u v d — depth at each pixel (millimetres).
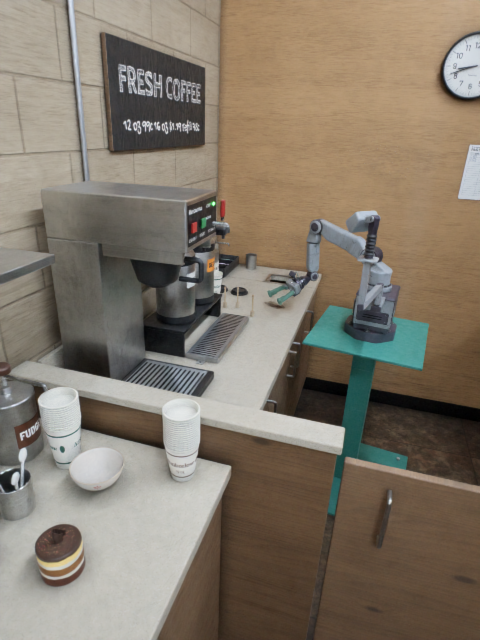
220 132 2661
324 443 1056
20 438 1099
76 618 780
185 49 2083
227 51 2477
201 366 1662
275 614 1372
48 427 1050
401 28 2195
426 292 2655
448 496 1040
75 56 1352
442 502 1051
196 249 1809
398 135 2382
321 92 2414
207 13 2254
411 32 2189
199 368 1648
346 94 2382
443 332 2716
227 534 1296
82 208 1212
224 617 1458
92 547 914
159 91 1870
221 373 1620
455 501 1040
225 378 1589
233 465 1184
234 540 1297
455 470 2443
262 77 2474
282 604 1343
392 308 1846
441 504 1054
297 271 2812
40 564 817
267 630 1416
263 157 2641
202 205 1223
